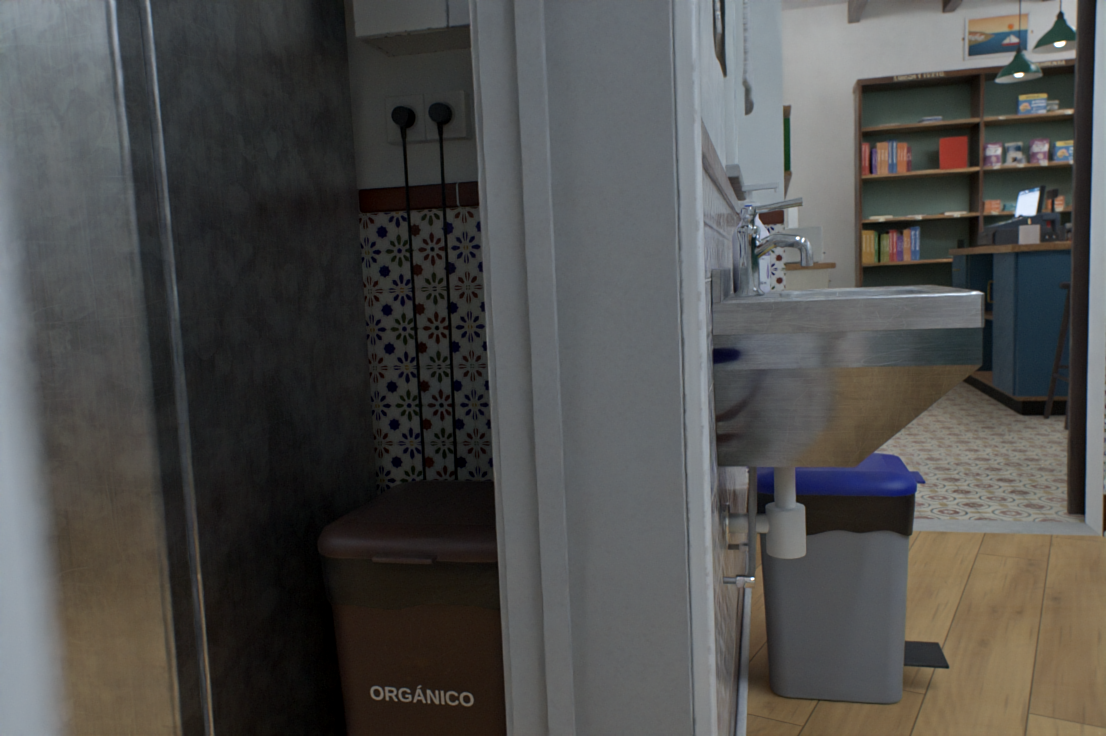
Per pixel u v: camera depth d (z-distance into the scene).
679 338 0.924
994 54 7.011
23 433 0.082
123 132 1.059
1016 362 4.996
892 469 1.824
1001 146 6.871
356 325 1.638
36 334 1.116
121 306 1.083
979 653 2.058
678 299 0.920
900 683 1.838
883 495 1.762
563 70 0.920
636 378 0.938
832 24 7.271
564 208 0.936
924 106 7.169
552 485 0.960
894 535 1.780
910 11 7.129
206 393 1.198
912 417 1.275
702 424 0.947
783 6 7.228
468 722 1.294
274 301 1.367
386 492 1.539
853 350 1.260
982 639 2.132
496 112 0.941
